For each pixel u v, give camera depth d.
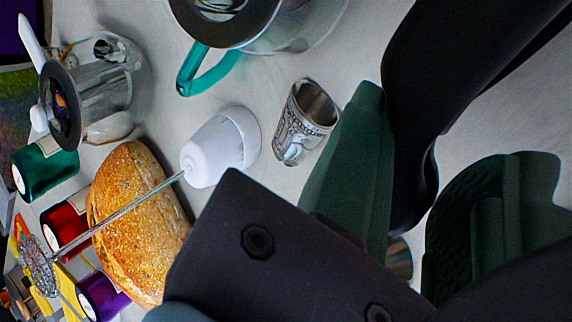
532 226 0.075
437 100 0.073
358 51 0.214
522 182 0.083
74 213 0.532
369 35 0.206
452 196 0.100
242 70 0.287
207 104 0.334
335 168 0.066
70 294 0.668
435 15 0.069
